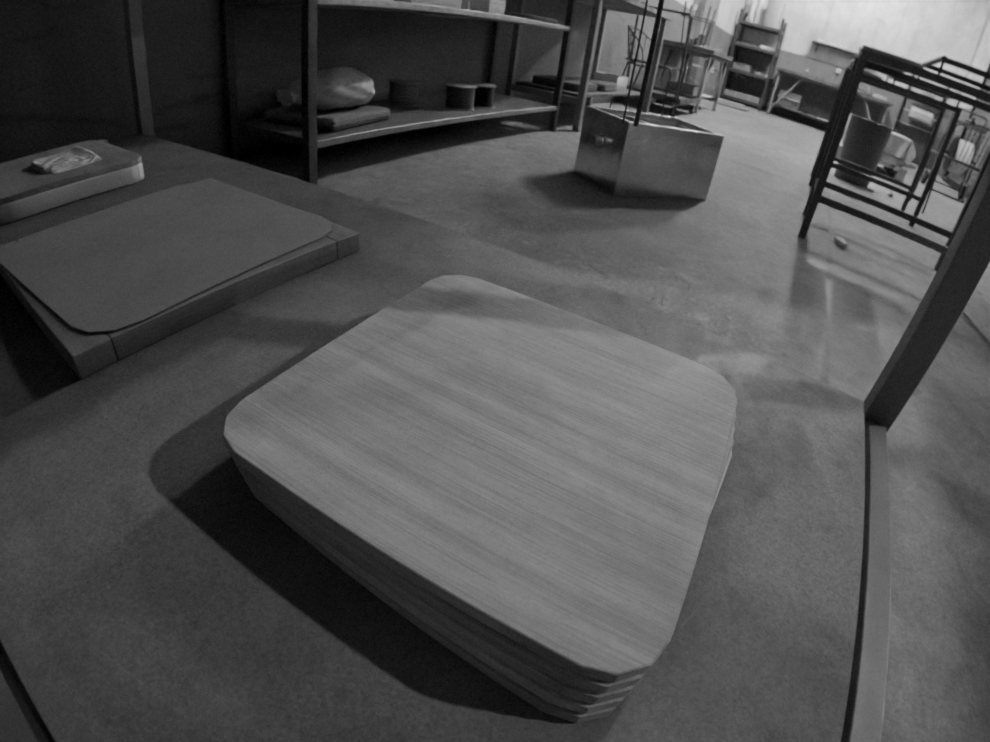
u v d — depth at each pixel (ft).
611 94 10.657
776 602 1.145
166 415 1.449
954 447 2.882
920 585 1.981
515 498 1.111
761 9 24.991
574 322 1.739
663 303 3.984
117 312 1.670
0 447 1.236
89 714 0.767
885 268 5.830
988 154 5.229
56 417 1.370
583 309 2.233
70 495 1.161
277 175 3.379
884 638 1.112
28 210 2.576
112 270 1.913
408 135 7.812
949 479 2.612
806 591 1.171
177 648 0.917
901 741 1.404
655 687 0.967
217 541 1.141
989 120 15.830
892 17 21.520
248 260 2.067
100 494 1.183
